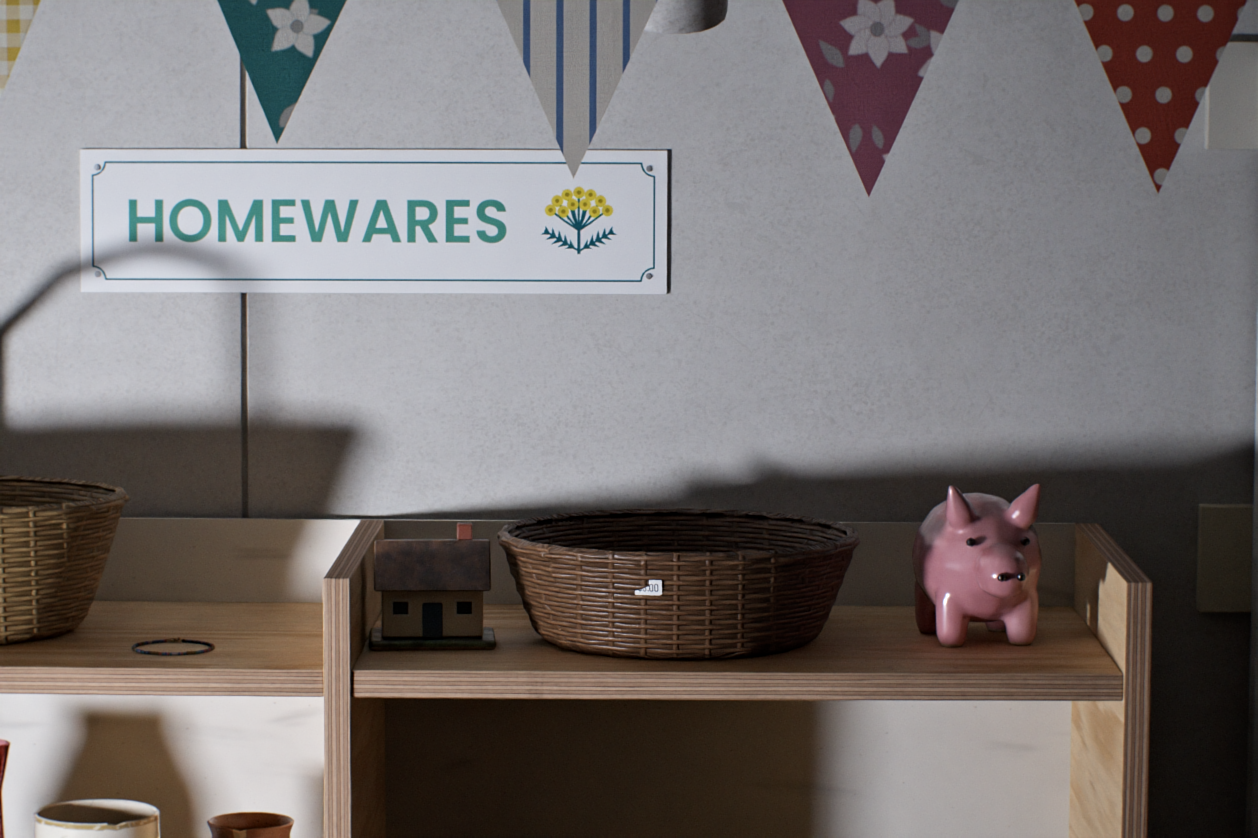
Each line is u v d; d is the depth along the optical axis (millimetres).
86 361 3209
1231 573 3199
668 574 2872
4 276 3203
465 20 3178
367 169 3187
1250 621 3222
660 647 2900
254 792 3224
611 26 2546
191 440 3215
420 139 3188
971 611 2973
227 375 3209
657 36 3178
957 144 3184
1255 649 3176
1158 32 2544
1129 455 3209
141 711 3218
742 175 3189
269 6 2532
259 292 3202
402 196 3189
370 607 3049
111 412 3213
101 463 3218
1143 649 2848
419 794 3223
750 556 2875
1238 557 3197
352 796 2874
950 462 3211
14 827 3229
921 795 3219
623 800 3222
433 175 3187
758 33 3177
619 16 2545
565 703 3214
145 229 3194
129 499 3221
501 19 3178
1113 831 2906
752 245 3194
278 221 3192
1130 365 3201
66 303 3205
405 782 3222
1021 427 3207
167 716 3219
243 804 3225
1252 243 3190
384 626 2960
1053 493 3213
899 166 3187
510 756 3219
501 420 3211
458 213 3190
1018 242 3192
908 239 3193
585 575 2893
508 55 3181
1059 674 2853
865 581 3201
